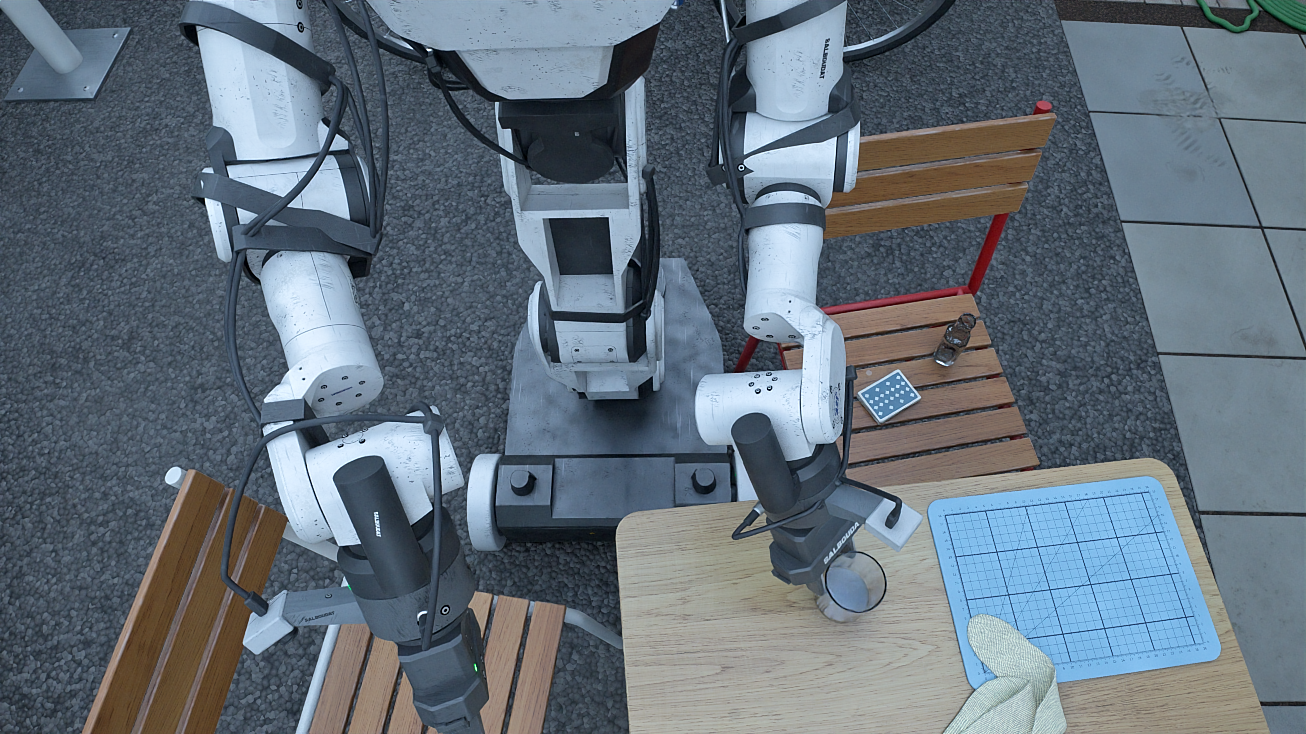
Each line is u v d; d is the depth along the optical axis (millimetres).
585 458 1543
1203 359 1824
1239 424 1746
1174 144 2133
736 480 1519
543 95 729
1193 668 831
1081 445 1733
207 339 1909
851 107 696
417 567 528
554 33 625
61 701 1524
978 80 2256
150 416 1816
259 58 591
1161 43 2322
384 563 514
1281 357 1826
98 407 1829
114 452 1775
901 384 1298
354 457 532
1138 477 930
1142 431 1745
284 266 612
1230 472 1694
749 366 1842
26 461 1768
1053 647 844
